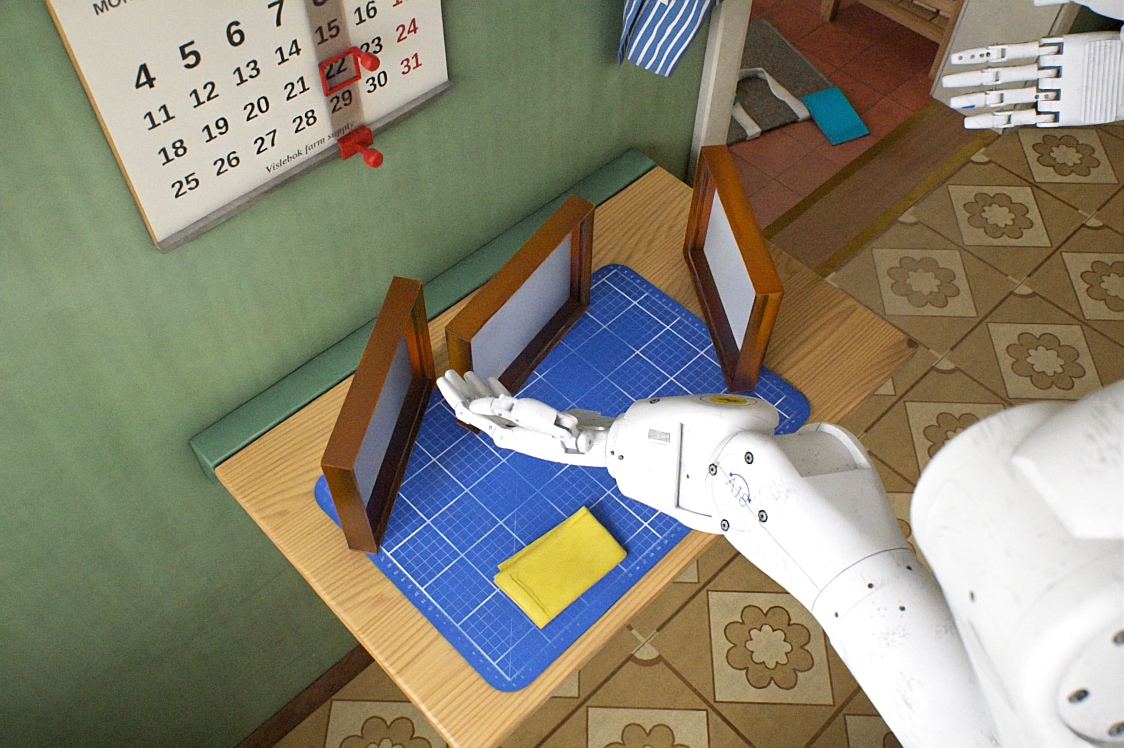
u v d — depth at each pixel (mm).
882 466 1970
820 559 658
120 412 956
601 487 1017
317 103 888
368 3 862
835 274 2264
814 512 665
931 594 631
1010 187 2433
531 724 1671
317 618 1497
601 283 1177
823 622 664
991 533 382
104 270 844
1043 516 369
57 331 848
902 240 2327
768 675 1723
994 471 395
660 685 1711
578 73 1143
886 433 2015
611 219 1241
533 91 1105
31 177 748
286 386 1089
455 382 893
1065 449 370
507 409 801
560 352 1117
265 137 870
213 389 1029
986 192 2422
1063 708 360
